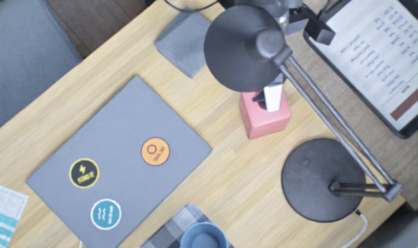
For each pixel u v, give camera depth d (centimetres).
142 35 131.9
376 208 123.6
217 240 121.7
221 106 128.4
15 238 122.9
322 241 122.3
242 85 94.8
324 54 139.0
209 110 128.2
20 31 161.5
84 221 121.3
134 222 121.2
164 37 129.1
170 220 123.1
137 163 123.7
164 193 122.4
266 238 122.5
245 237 122.6
